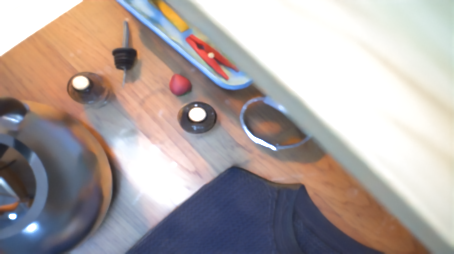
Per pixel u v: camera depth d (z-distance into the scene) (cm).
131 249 64.7
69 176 55.9
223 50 16.6
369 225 69.9
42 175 53.9
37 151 54.7
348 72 14.5
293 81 14.4
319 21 14.6
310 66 14.5
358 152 14.4
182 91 68.4
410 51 14.7
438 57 14.7
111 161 69.1
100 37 70.5
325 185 70.1
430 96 14.6
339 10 14.7
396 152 14.4
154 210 68.8
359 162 14.9
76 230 57.6
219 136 70.1
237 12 14.5
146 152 69.4
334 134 14.6
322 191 70.0
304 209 69.2
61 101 69.5
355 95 14.5
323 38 14.6
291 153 70.3
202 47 70.7
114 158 69.2
